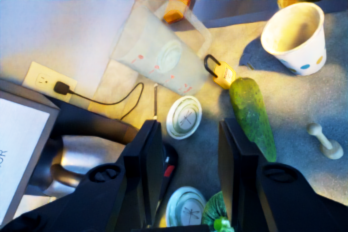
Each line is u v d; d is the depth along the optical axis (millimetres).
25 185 277
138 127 592
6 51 494
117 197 54
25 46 514
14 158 262
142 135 84
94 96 620
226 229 252
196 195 378
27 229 50
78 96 615
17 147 261
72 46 578
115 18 634
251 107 302
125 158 69
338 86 293
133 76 680
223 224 256
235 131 83
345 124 274
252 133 301
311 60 289
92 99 623
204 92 463
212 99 441
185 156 441
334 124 282
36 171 321
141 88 648
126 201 64
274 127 335
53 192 343
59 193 346
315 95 309
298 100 323
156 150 91
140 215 69
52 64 557
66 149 348
